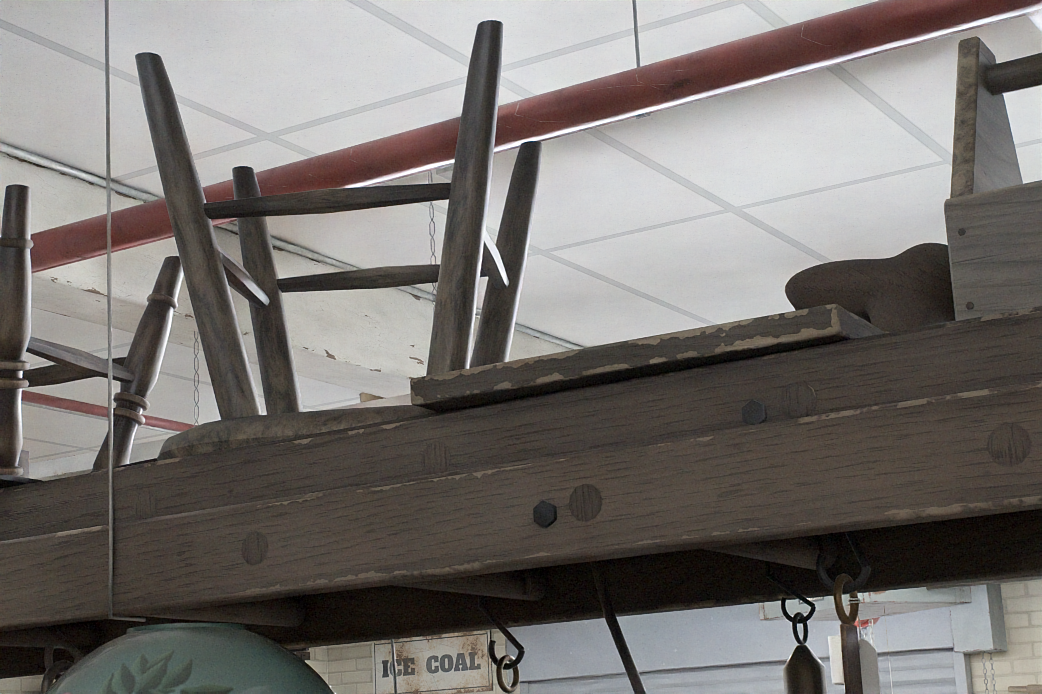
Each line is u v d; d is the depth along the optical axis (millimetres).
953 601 5815
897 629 9014
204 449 1401
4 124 4010
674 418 1184
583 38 3689
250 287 1617
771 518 1098
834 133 4312
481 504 1213
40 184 4250
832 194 4771
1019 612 8911
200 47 3646
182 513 1359
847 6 3596
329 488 1328
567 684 10112
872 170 4594
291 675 1208
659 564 1570
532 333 6017
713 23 3646
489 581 1546
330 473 1330
